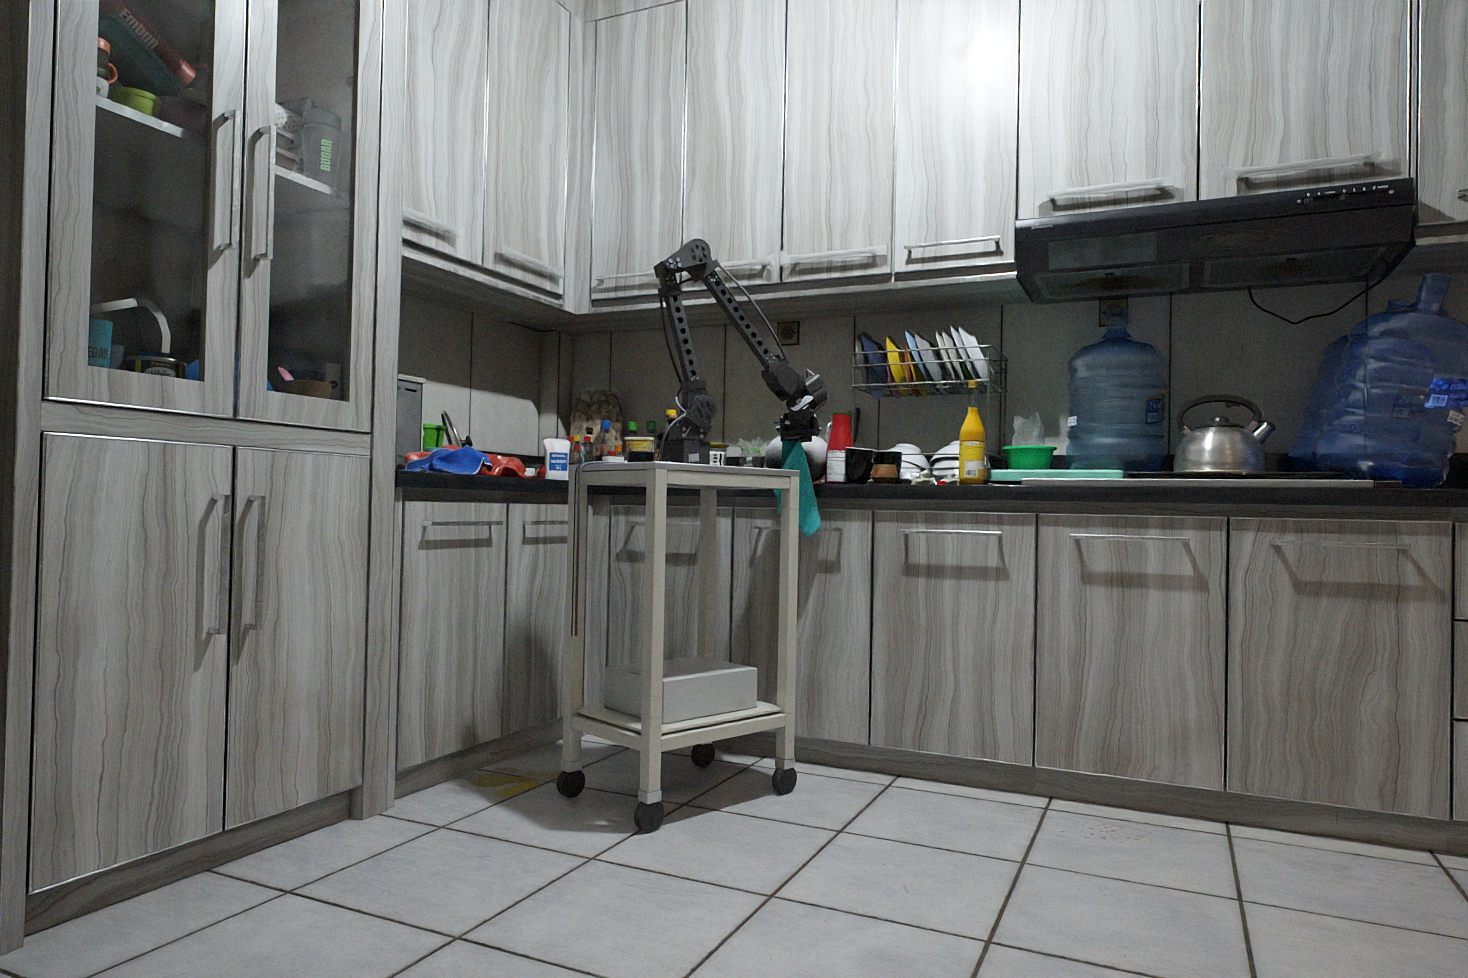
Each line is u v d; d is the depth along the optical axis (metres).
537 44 3.113
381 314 2.162
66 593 1.553
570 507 2.335
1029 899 1.767
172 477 1.715
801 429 2.546
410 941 1.548
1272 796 2.172
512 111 3.000
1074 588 2.365
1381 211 2.234
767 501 2.745
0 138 1.518
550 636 2.781
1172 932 1.639
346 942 1.540
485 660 2.518
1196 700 2.243
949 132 2.789
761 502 2.753
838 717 2.619
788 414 2.540
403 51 2.214
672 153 3.186
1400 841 2.100
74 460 1.561
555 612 2.802
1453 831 2.060
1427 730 2.051
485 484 2.479
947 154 2.790
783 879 1.839
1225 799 2.247
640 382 3.627
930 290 2.872
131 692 1.652
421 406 2.726
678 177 3.174
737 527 2.763
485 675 2.519
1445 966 1.534
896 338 3.203
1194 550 2.252
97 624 1.598
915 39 2.839
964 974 1.476
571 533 2.329
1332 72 2.380
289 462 1.941
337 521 2.054
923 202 2.817
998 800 2.373
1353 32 2.362
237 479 1.834
